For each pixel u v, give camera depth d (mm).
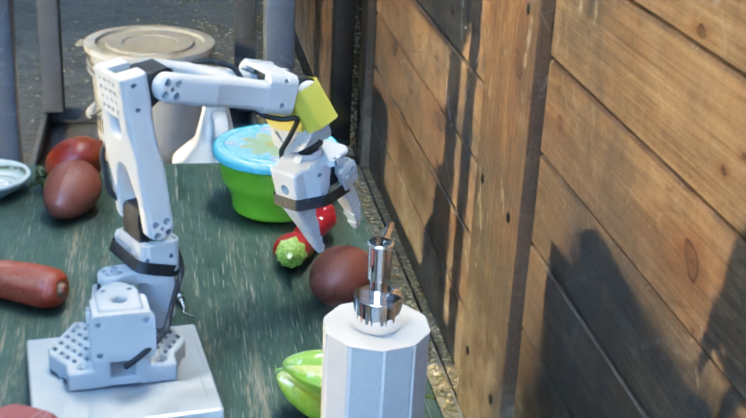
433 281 2312
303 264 1246
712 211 1123
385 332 820
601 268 1410
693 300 1161
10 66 1788
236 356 1068
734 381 1080
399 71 2610
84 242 1271
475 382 1923
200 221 1335
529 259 1689
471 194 2010
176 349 1009
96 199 1323
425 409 1002
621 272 1347
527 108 1614
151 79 950
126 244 1014
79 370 970
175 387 985
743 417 1066
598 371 1424
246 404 997
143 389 980
